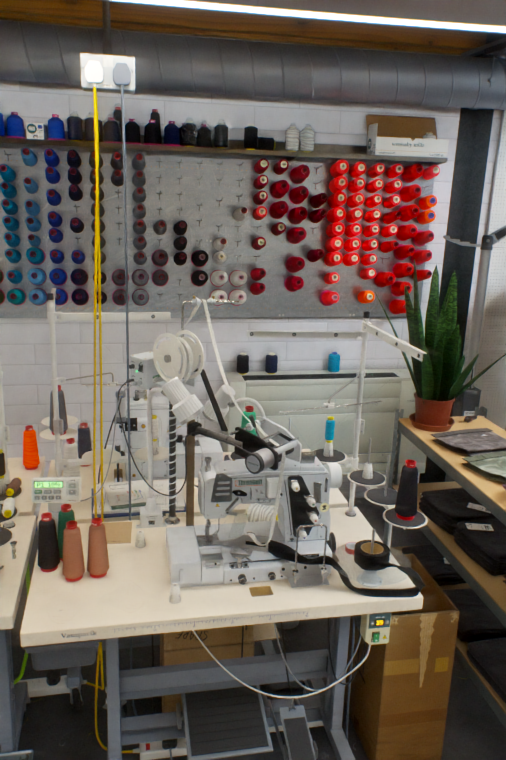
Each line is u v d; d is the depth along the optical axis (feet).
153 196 11.383
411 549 9.689
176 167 11.354
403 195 12.021
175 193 11.437
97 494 7.820
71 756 7.500
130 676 6.916
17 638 9.344
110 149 11.119
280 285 12.221
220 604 5.993
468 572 7.684
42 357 11.838
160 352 6.776
